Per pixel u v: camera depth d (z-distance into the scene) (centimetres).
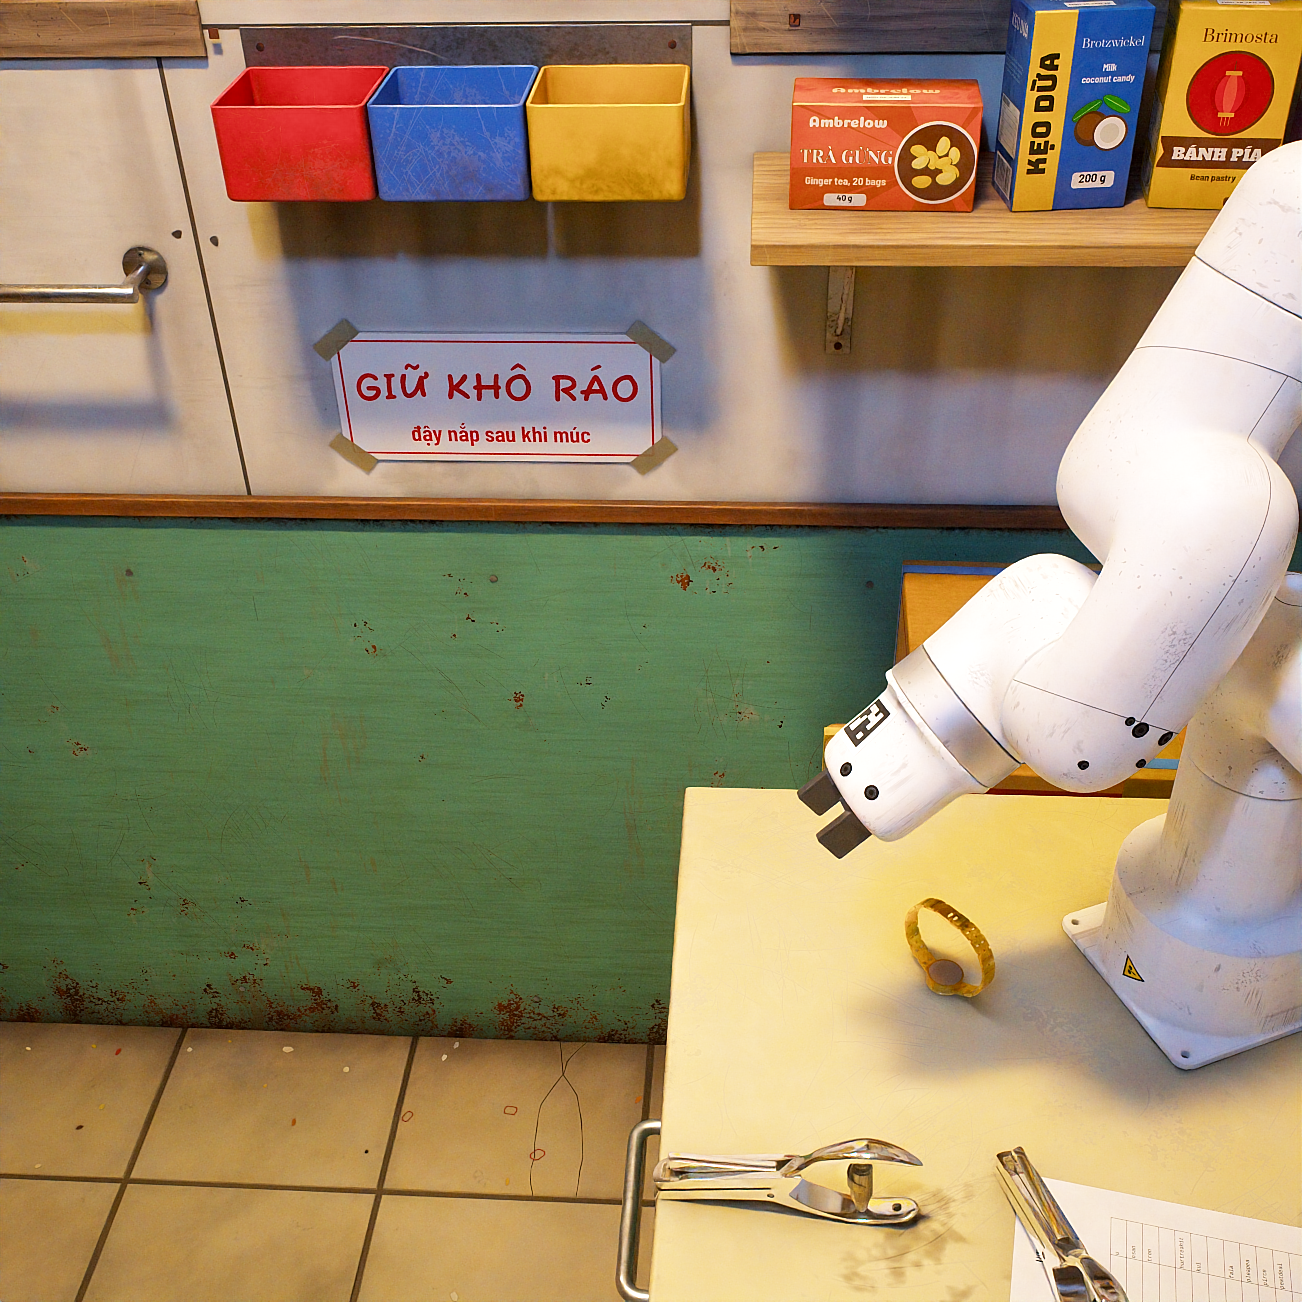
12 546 152.1
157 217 131.1
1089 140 109.1
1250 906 86.3
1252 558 63.7
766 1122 86.6
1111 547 66.2
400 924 181.3
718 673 155.9
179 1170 178.3
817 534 145.3
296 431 142.7
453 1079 187.9
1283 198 62.6
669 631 153.2
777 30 118.2
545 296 133.1
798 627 151.9
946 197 111.6
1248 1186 82.5
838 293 130.9
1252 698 77.7
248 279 133.9
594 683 157.7
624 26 119.0
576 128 113.3
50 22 121.3
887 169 110.8
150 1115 184.8
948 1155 84.5
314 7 119.9
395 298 134.1
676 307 132.9
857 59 119.6
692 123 123.4
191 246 132.5
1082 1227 80.8
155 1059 191.5
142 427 143.5
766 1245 80.4
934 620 132.8
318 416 141.6
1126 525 65.4
